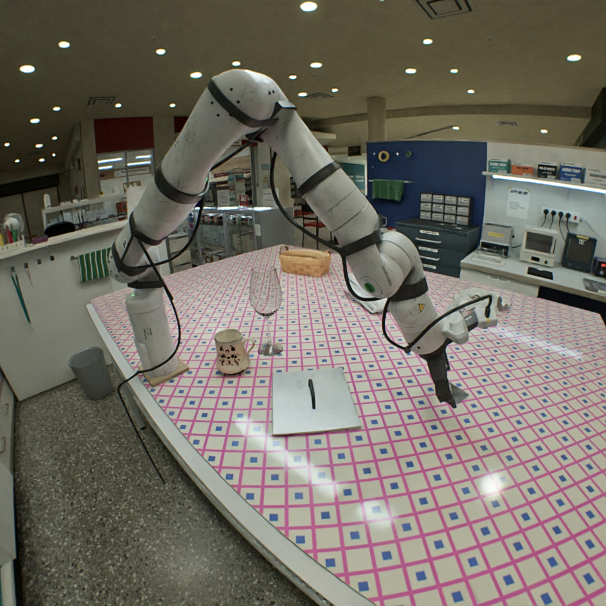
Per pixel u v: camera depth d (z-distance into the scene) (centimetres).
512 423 47.0
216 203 862.9
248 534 36.0
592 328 75.7
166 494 111.8
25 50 193.9
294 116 37.6
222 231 355.3
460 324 44.5
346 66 413.0
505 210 167.1
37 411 151.0
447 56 328.2
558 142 646.9
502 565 24.0
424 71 402.3
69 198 971.4
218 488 40.4
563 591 18.7
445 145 182.0
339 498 38.3
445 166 187.9
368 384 64.3
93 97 391.3
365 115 762.8
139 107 520.1
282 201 1009.1
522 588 20.6
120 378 135.2
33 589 58.3
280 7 231.9
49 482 104.3
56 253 164.2
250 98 30.4
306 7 233.3
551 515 28.0
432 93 518.2
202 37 281.1
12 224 137.8
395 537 31.1
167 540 90.1
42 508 90.3
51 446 126.4
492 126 641.4
